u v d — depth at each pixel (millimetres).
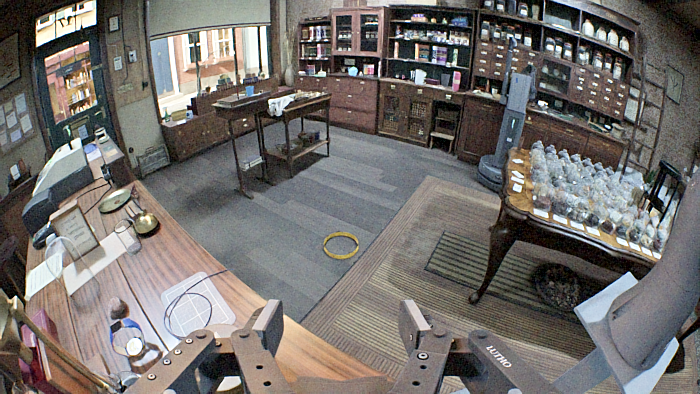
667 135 1596
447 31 2984
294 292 1565
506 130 2345
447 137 3379
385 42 3370
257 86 3840
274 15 4047
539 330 1206
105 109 2244
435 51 3075
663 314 195
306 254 1859
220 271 554
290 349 411
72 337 292
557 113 2465
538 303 1378
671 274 201
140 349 335
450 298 1510
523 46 2438
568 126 2233
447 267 1735
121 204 750
